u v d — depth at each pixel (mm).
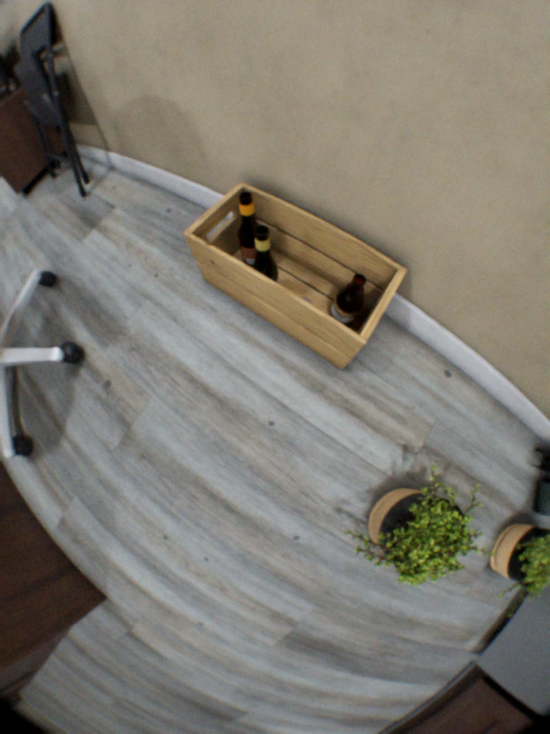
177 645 411
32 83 366
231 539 528
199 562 505
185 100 438
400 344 671
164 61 341
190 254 744
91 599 394
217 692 345
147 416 609
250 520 543
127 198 829
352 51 217
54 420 592
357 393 633
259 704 329
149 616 439
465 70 159
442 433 603
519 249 311
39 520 495
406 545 375
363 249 528
